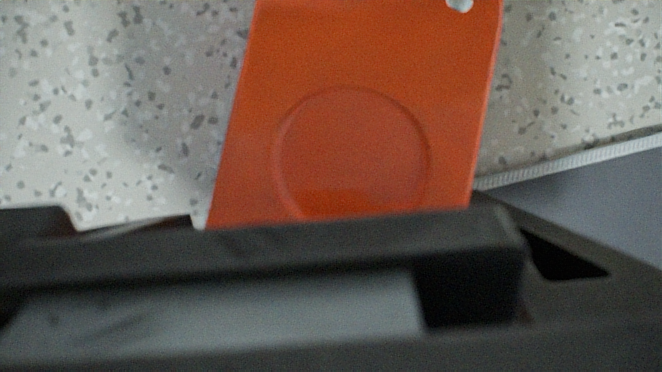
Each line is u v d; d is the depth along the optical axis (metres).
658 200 0.131
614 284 0.068
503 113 0.128
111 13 0.118
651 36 0.130
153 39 0.120
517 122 0.129
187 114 0.122
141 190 0.122
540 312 0.065
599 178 0.129
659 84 0.131
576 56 0.129
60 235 0.056
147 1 0.119
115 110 0.120
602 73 0.130
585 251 0.076
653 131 0.132
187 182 0.123
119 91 0.120
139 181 0.122
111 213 0.122
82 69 0.119
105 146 0.120
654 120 0.132
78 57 0.118
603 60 0.129
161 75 0.120
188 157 0.122
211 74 0.121
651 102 0.131
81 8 0.118
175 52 0.120
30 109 0.118
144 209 0.122
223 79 0.122
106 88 0.119
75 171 0.120
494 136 0.128
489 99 0.128
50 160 0.120
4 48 0.117
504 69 0.127
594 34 0.129
